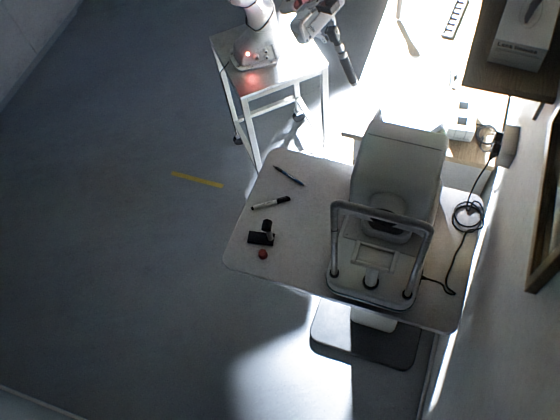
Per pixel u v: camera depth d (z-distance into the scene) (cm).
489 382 106.4
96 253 254.1
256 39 197.5
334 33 155.3
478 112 186.9
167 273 246.0
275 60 205.2
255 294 237.6
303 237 163.2
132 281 245.4
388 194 120.4
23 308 242.8
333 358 220.9
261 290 238.3
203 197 265.3
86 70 316.2
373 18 319.7
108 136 289.6
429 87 193.6
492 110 186.9
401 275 145.7
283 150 180.2
